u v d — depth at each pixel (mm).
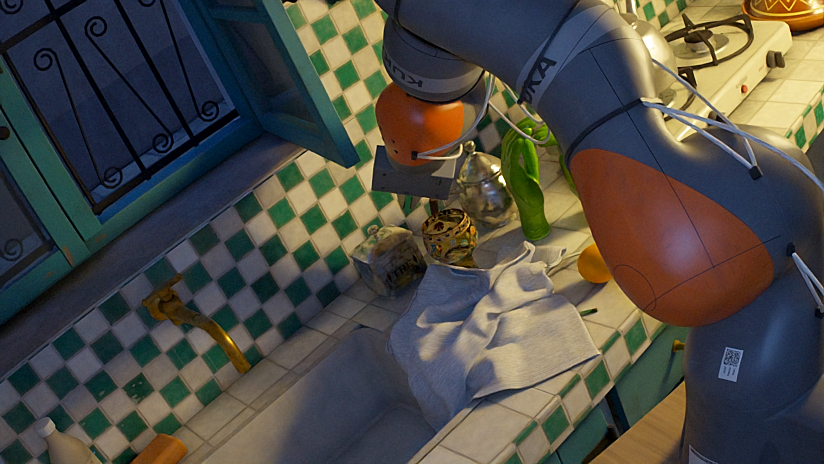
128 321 1407
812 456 838
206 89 6546
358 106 1643
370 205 1695
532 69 838
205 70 6512
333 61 1592
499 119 1880
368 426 1578
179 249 1451
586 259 1362
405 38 1049
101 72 5976
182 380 1487
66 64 5796
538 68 839
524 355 1305
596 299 1361
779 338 840
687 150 775
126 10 6019
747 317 864
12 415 1287
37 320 1409
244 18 1388
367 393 1574
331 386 1525
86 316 1357
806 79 1687
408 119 1216
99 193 5909
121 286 1409
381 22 1647
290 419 1479
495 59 870
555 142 1439
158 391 1459
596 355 1244
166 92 1738
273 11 1255
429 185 1460
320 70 1578
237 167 1645
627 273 782
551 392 1220
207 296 1498
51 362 1325
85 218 1512
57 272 1491
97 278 1457
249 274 1546
